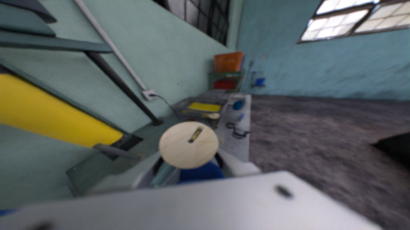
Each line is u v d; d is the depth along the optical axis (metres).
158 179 0.260
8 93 0.138
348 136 1.180
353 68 1.803
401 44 1.430
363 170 0.822
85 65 0.286
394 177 0.759
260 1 1.608
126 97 0.413
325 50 1.760
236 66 1.000
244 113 0.665
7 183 0.230
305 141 1.161
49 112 0.174
